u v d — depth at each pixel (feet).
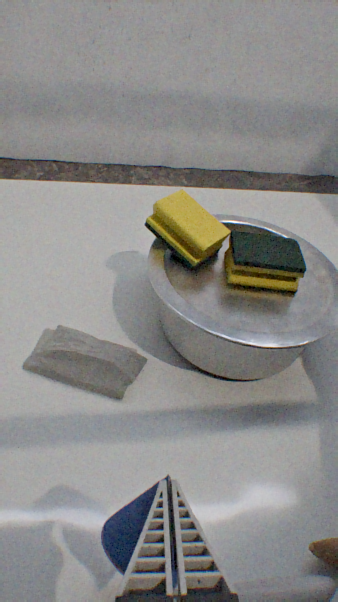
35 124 3.268
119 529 1.198
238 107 3.409
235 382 2.170
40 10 2.806
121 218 3.028
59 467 1.753
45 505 1.643
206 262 2.243
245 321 1.980
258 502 1.761
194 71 3.177
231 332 1.854
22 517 1.602
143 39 3.006
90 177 3.362
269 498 1.778
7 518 1.593
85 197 3.152
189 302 2.018
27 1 2.758
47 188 3.169
